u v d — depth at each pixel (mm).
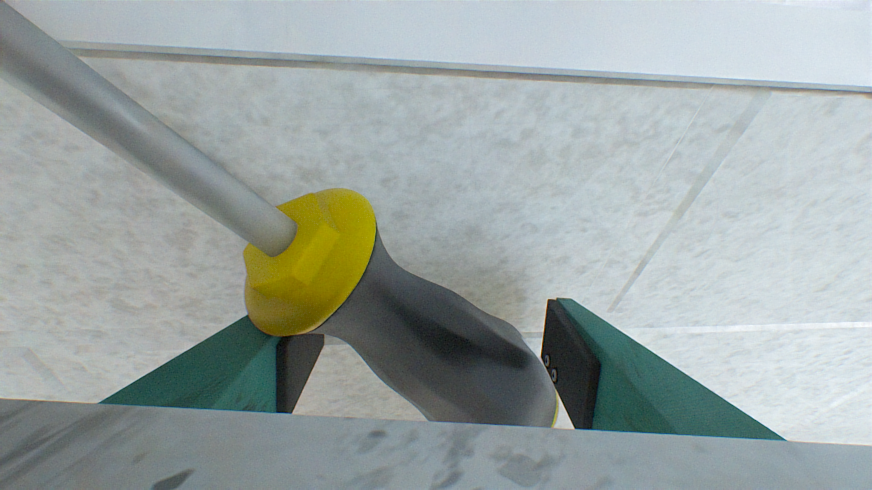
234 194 70
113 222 115
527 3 81
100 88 57
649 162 119
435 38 84
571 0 82
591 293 162
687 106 107
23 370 158
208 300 140
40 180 104
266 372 81
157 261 126
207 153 103
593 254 143
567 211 128
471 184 118
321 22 80
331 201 84
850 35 92
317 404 200
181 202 112
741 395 243
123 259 124
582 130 109
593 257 144
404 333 92
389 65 94
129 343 156
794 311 186
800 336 200
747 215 138
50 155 100
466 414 109
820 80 99
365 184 114
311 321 75
